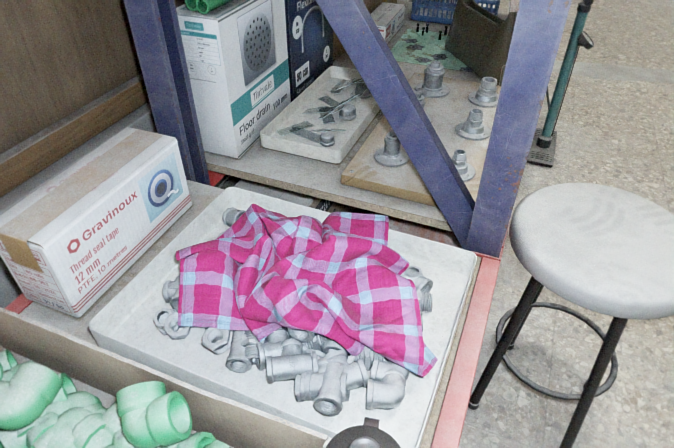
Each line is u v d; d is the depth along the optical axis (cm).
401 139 68.6
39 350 55.1
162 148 71.8
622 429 95.9
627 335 113.4
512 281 126.5
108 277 67.0
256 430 45.7
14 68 82.8
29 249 56.8
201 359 59.0
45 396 45.4
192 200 83.4
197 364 58.4
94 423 46.5
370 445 29.8
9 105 83.6
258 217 67.0
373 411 53.9
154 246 74.6
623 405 99.8
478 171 86.5
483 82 104.9
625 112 198.8
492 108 105.0
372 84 65.3
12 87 83.3
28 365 45.9
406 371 54.9
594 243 70.1
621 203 77.5
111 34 100.1
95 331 56.9
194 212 80.9
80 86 96.2
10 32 80.6
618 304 63.2
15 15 80.6
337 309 53.6
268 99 98.7
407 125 66.9
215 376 57.2
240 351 56.3
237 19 81.7
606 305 63.8
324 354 55.9
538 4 50.9
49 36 87.3
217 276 59.3
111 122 102.7
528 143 60.4
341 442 31.6
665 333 113.8
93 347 48.8
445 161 68.2
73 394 50.2
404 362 53.2
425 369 55.4
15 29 81.2
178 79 82.0
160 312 60.4
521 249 71.5
